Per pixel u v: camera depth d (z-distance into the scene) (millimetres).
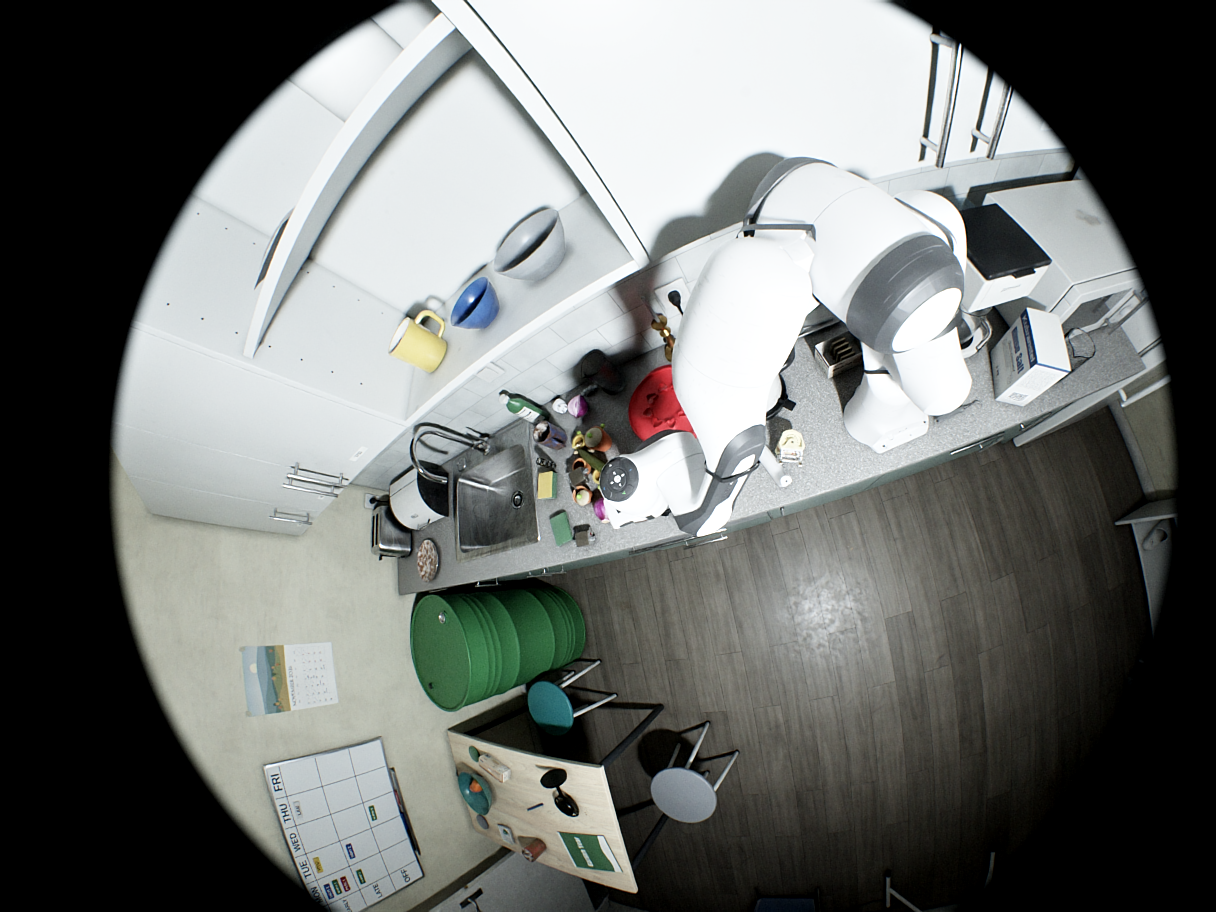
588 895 1243
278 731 662
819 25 112
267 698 686
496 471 1408
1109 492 746
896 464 656
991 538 1076
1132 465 670
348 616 1173
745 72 166
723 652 1558
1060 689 701
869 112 187
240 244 256
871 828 946
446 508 1351
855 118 197
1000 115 120
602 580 1959
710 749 1446
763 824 1193
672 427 939
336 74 104
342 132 136
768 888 1026
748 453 339
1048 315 363
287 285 328
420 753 1176
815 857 1005
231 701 549
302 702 811
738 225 626
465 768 1252
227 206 209
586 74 160
